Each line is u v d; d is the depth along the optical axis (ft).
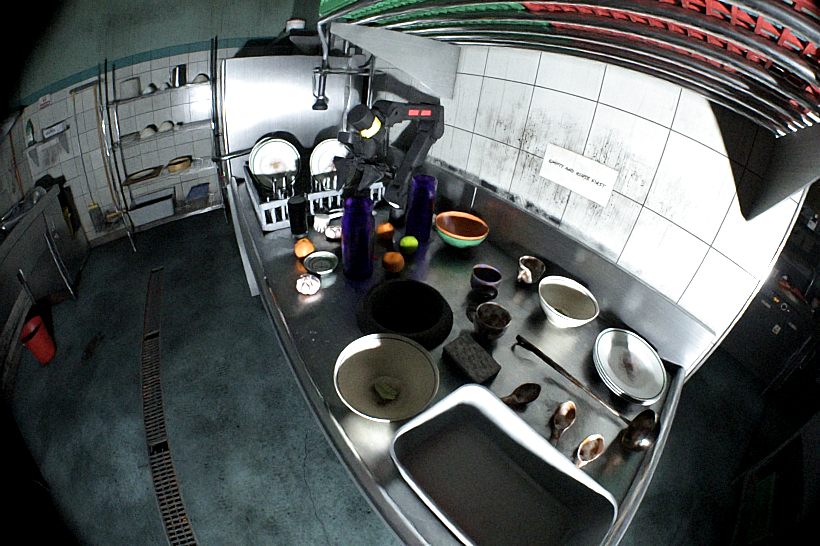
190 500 2.138
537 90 2.335
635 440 1.370
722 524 2.002
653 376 1.754
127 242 6.128
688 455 3.486
